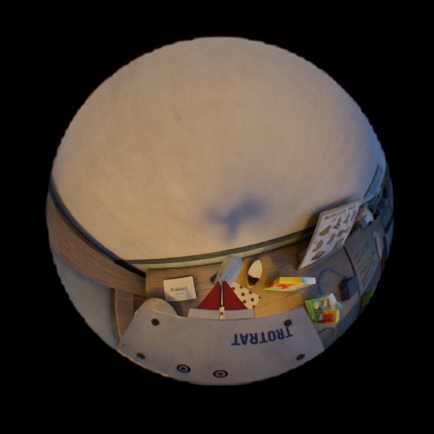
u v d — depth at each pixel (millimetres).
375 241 374
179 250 401
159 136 139
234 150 179
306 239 567
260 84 97
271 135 163
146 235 307
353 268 365
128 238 306
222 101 118
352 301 218
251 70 79
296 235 486
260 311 367
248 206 286
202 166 192
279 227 401
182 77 81
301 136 163
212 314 78
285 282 291
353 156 191
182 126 137
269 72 78
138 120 110
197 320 63
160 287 457
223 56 59
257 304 391
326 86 62
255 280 437
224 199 257
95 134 91
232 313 79
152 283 468
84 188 147
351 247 453
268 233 417
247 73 84
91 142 96
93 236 269
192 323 60
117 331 164
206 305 91
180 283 463
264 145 177
